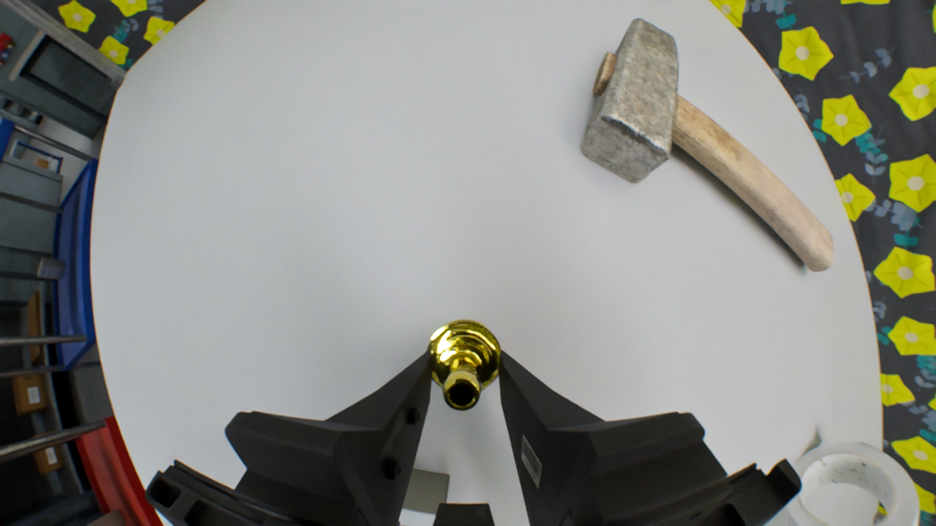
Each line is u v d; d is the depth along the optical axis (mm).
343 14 190
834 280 136
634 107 118
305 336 150
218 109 181
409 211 158
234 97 182
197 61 200
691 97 167
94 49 151
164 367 149
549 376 143
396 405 76
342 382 146
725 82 171
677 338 142
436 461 138
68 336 324
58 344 395
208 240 162
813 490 88
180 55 208
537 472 65
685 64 173
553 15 181
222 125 177
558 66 171
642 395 138
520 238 154
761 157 158
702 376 137
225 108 180
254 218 162
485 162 161
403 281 153
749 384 132
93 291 163
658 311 145
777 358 132
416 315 150
